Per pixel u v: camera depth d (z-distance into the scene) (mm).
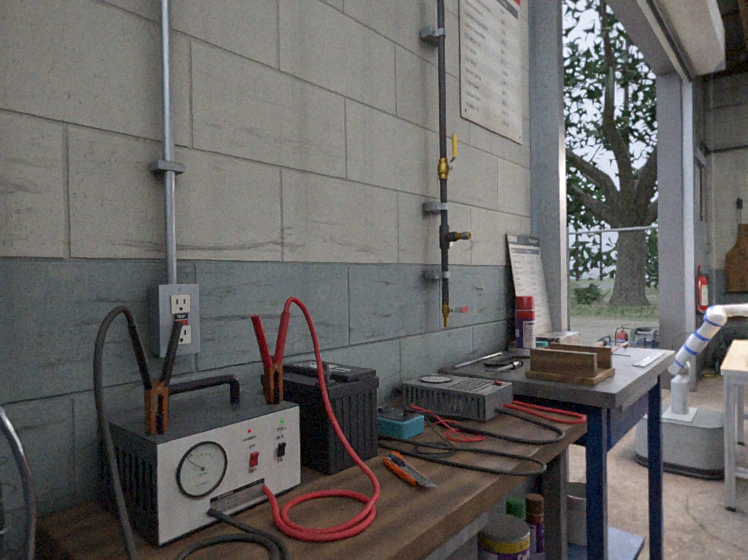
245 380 963
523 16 1990
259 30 995
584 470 2934
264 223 1001
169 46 821
